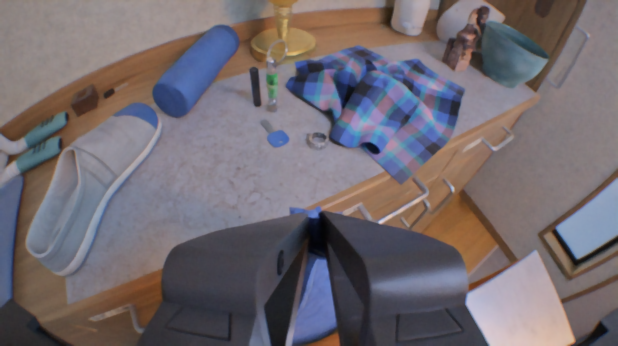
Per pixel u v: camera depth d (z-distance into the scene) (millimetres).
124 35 319
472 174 724
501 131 527
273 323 67
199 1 353
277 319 69
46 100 282
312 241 110
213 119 310
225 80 364
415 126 327
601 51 449
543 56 385
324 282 171
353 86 324
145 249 203
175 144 281
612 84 454
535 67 364
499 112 381
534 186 905
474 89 416
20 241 173
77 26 252
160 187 244
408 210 558
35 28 198
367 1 517
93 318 211
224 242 51
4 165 219
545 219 881
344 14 508
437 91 349
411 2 464
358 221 81
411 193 455
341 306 73
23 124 269
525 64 367
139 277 186
